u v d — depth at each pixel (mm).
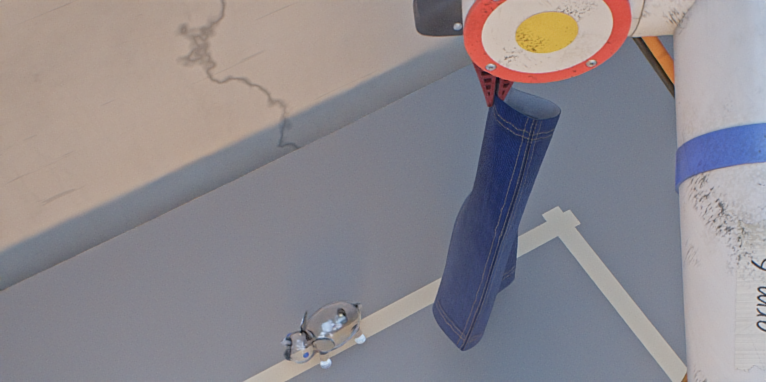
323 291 1065
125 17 959
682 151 452
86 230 1173
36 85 968
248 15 1039
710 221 435
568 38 454
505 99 804
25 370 1025
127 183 1145
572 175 1130
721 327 429
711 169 433
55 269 1076
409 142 1149
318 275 1074
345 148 1145
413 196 1118
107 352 1034
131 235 1094
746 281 422
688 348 454
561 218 1105
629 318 1051
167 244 1090
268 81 1133
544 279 1072
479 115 1166
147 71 1026
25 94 970
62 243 1169
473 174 1130
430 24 636
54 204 1110
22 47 926
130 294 1063
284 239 1093
